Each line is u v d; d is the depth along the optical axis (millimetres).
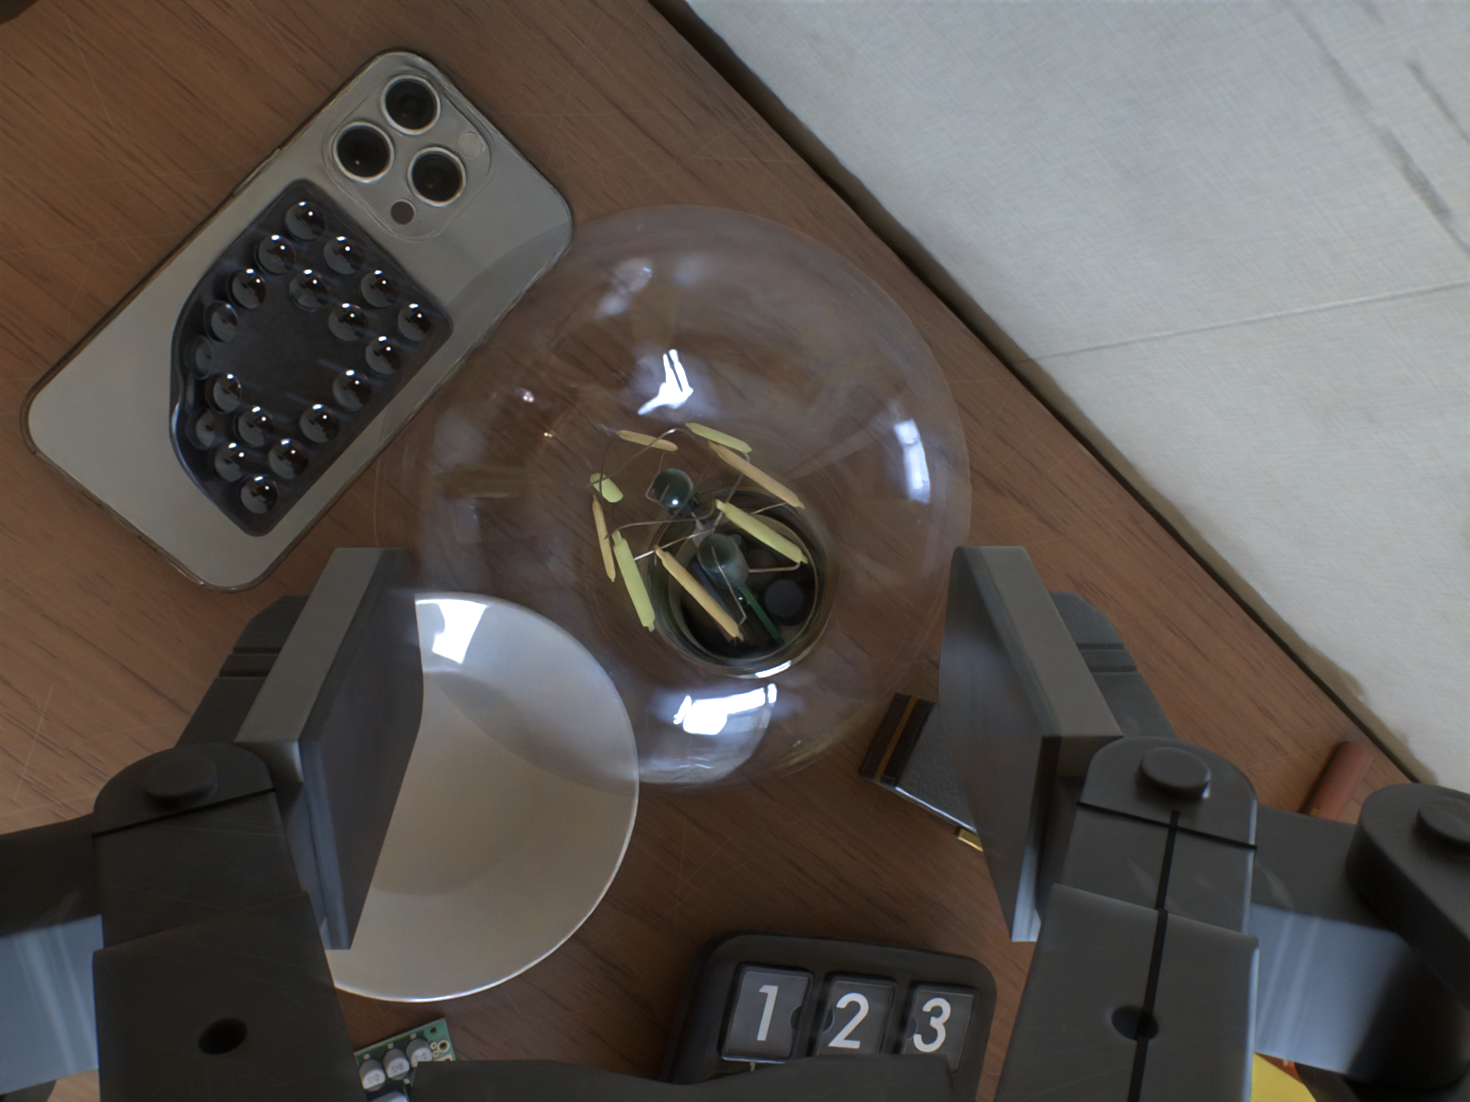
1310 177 306
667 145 397
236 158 348
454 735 366
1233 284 356
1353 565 441
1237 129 307
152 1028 68
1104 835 91
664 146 396
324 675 110
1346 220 310
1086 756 105
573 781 374
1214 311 371
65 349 332
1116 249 374
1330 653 506
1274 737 501
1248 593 506
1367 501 404
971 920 447
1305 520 435
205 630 347
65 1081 336
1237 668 493
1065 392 462
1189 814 93
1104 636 125
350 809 112
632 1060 399
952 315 439
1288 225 324
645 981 400
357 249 347
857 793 428
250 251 337
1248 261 344
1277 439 405
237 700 114
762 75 411
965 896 446
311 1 354
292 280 340
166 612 343
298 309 344
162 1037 68
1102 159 345
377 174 350
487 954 359
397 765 130
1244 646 494
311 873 106
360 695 115
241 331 336
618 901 396
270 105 351
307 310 345
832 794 424
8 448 328
